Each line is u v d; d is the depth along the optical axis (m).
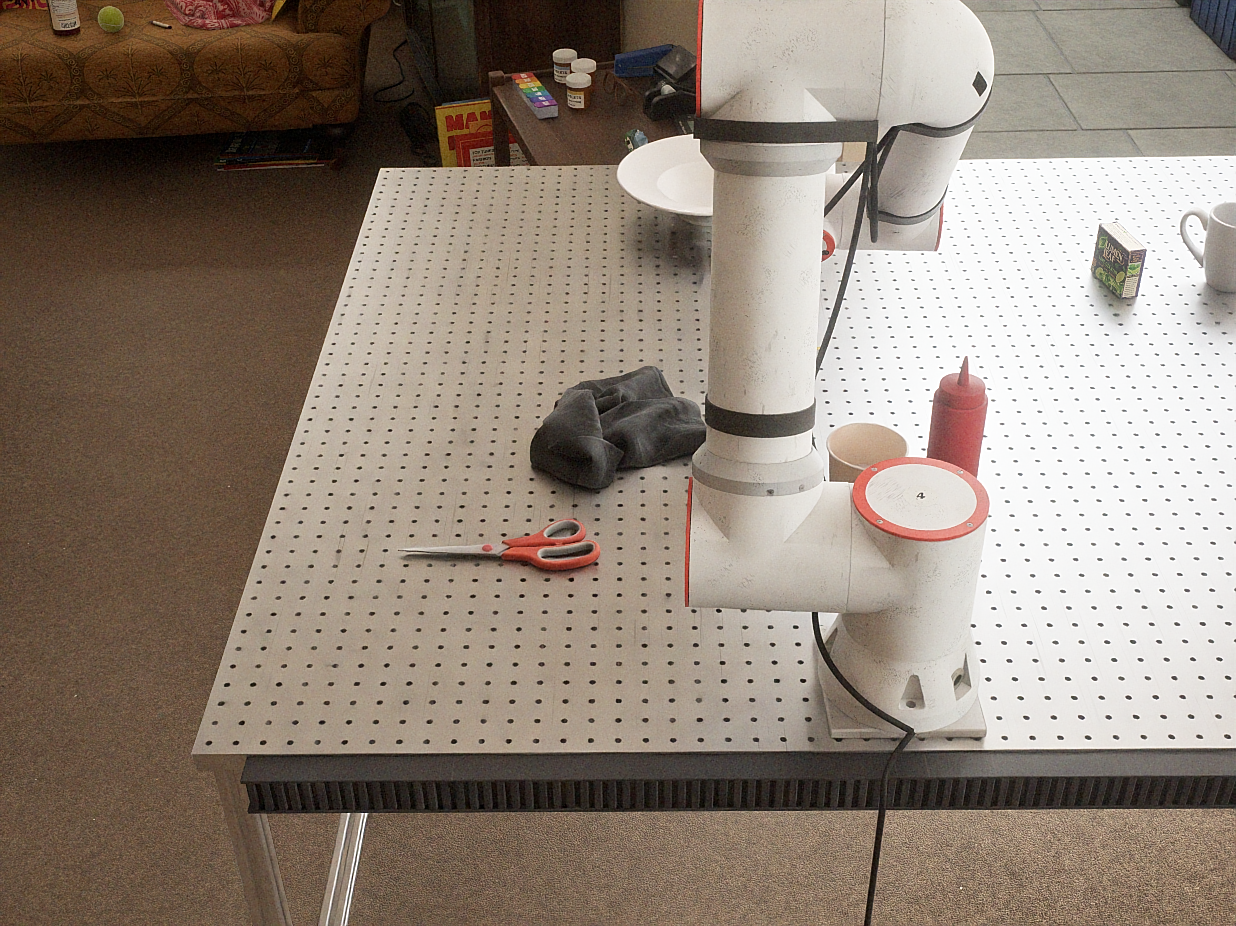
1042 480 1.648
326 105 3.910
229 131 3.935
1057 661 1.413
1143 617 1.461
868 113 1.139
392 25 5.038
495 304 1.995
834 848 2.148
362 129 4.319
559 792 1.321
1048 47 4.745
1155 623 1.454
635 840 2.168
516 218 2.204
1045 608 1.478
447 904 2.082
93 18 3.990
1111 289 1.986
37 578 2.684
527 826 2.193
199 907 2.087
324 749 1.340
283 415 3.102
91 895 2.108
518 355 1.887
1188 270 2.032
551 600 1.500
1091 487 1.640
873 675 1.314
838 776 1.305
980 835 2.162
